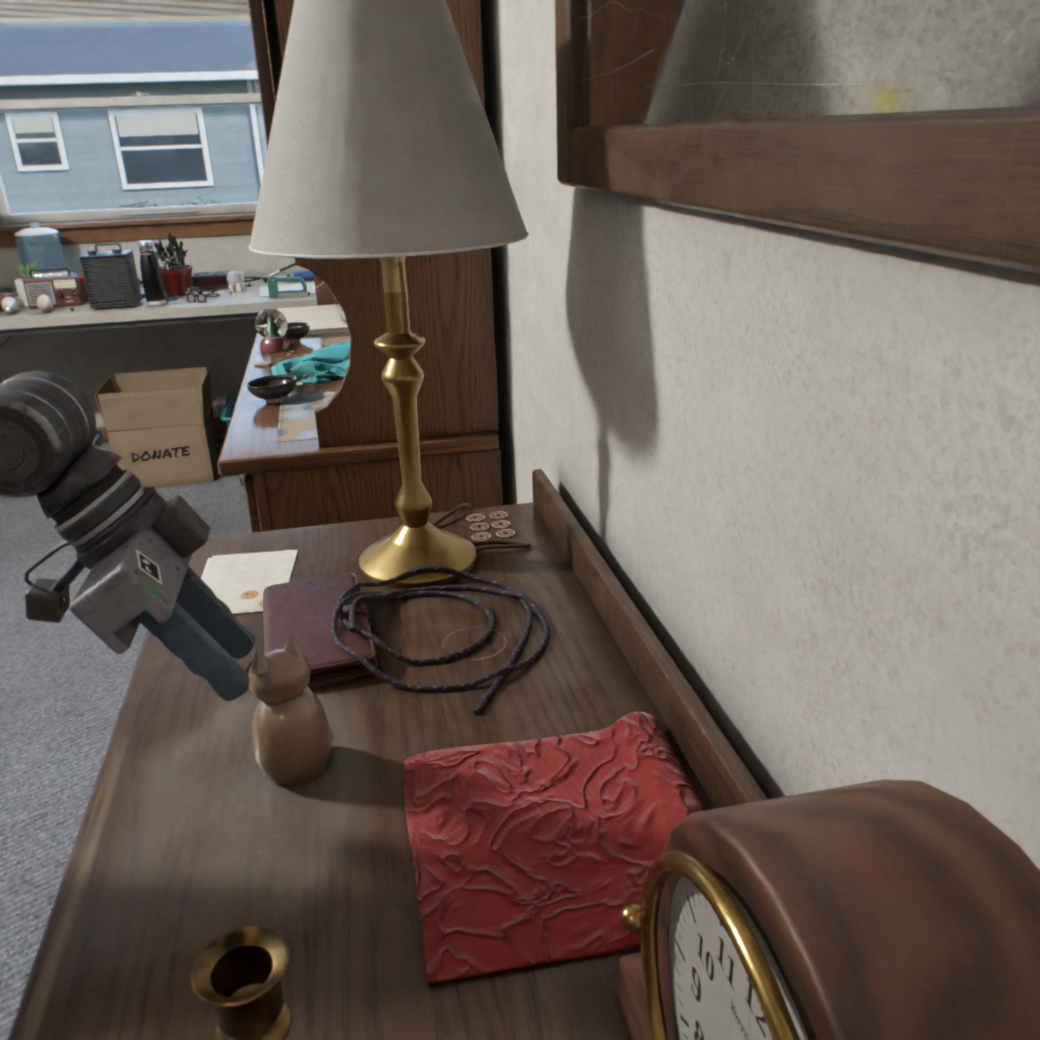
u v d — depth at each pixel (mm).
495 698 801
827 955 264
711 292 651
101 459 619
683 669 800
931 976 261
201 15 3761
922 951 265
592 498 1044
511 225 860
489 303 1431
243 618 951
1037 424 357
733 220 603
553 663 851
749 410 611
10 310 3441
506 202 859
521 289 1306
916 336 426
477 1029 506
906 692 466
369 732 761
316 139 788
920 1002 255
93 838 656
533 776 695
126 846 647
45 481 582
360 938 566
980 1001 256
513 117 1231
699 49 593
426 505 1020
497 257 1465
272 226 824
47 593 638
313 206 794
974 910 276
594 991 526
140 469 3741
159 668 866
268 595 950
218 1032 370
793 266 532
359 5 769
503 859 618
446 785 688
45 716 2282
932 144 362
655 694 770
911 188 378
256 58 1257
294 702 686
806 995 264
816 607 550
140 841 651
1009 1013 255
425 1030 506
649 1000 398
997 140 327
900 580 460
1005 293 366
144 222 4010
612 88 772
